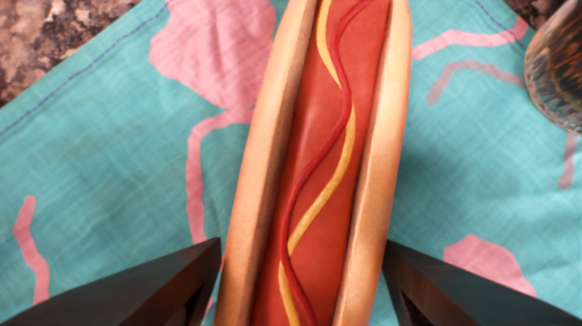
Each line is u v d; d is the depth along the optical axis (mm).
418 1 173
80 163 163
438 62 168
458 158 161
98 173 162
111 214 160
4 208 161
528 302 89
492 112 164
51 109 167
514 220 157
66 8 176
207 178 161
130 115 166
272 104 134
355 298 124
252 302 131
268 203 134
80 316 81
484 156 161
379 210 129
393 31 136
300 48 141
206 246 131
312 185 128
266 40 171
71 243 158
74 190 161
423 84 167
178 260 116
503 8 172
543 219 156
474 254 155
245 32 172
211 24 172
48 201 161
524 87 165
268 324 123
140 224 159
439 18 171
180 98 167
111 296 91
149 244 158
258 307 127
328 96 133
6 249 158
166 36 172
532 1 173
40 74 171
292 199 128
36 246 158
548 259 154
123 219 159
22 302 154
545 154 161
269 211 136
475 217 157
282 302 123
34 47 173
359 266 125
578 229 156
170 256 119
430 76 167
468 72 167
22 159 164
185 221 159
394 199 159
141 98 167
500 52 168
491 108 164
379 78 139
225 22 173
